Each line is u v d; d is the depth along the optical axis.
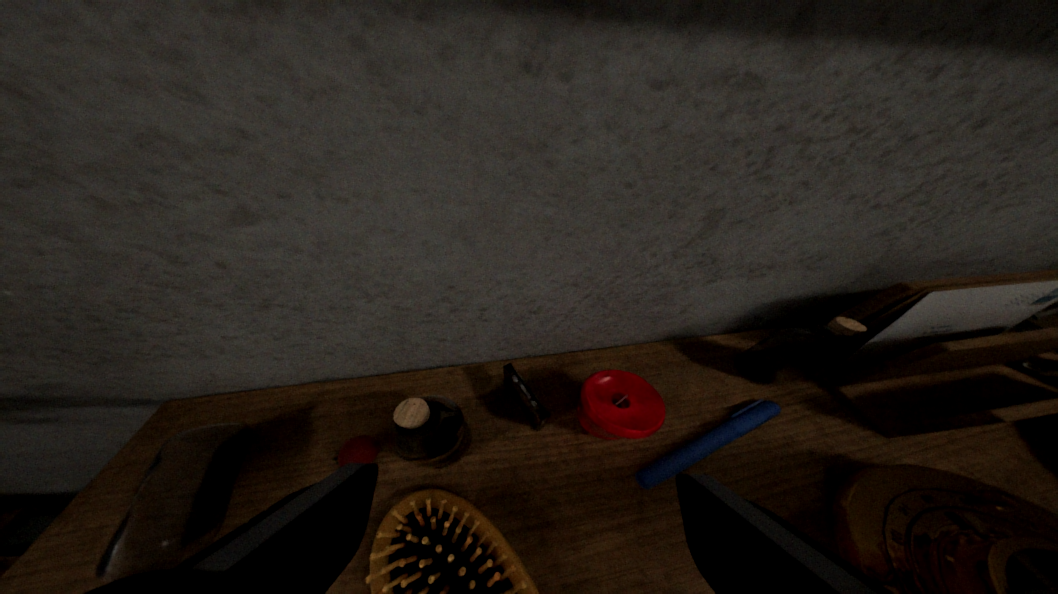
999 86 0.110
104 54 0.066
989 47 0.097
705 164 0.118
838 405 0.218
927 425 0.179
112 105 0.074
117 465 0.174
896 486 0.148
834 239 0.179
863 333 0.223
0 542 0.341
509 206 0.119
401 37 0.072
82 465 0.313
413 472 0.174
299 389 0.220
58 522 0.151
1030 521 0.137
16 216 0.092
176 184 0.092
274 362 0.195
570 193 0.119
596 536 0.151
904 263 0.223
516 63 0.080
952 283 0.184
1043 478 0.179
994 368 0.244
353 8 0.066
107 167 0.085
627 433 0.149
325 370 0.217
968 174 0.149
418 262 0.138
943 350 0.169
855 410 0.214
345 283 0.142
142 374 0.181
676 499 0.165
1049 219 0.202
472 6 0.069
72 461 0.297
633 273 0.175
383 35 0.071
